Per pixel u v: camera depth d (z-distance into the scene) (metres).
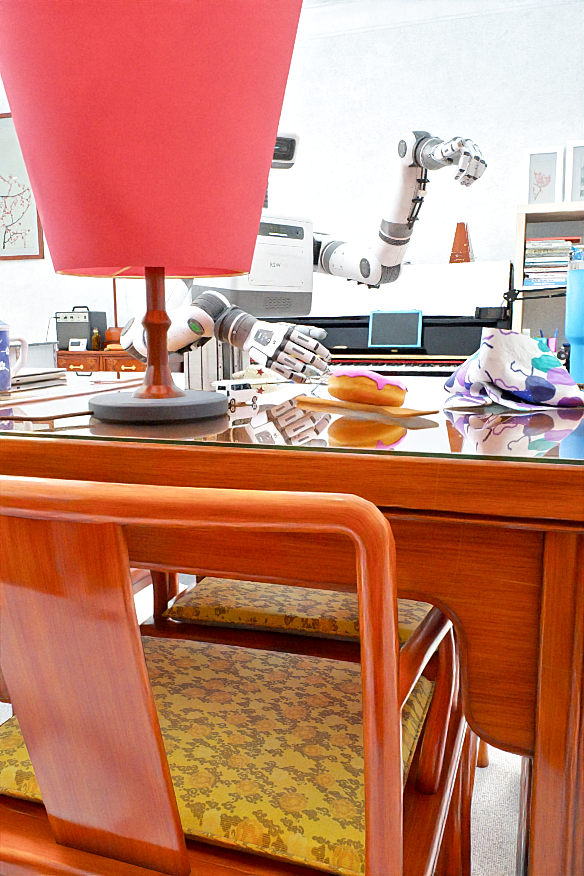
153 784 0.641
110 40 0.696
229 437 0.756
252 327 1.262
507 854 1.308
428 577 0.684
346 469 0.653
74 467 0.746
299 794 0.740
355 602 1.239
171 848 0.670
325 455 0.659
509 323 3.566
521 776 1.435
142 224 0.756
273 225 1.853
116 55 0.701
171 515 0.534
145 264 0.771
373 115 3.986
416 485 0.634
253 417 0.917
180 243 0.772
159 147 0.733
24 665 0.632
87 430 0.814
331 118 4.061
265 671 1.000
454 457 0.624
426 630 0.706
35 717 0.657
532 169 3.738
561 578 0.631
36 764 0.687
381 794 0.578
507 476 0.608
